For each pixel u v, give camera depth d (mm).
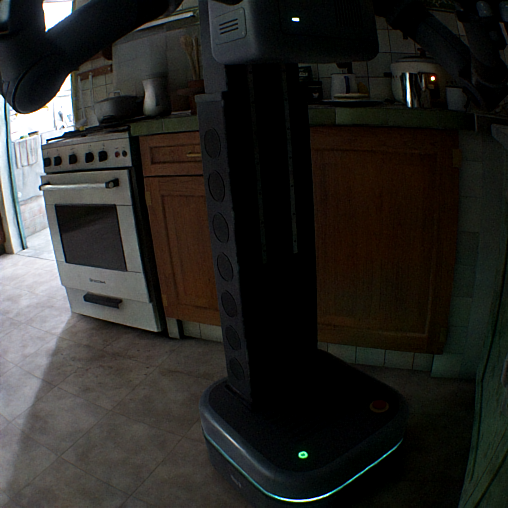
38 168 3575
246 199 867
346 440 874
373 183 1265
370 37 702
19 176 3370
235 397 1056
